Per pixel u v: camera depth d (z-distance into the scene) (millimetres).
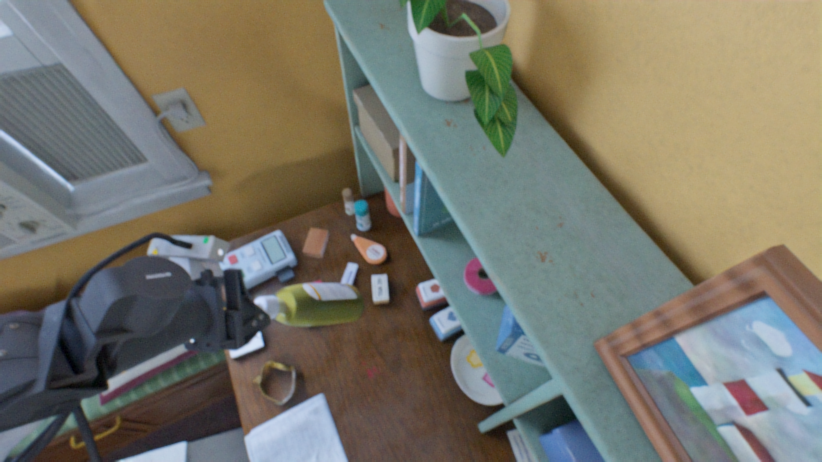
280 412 866
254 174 1289
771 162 364
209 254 474
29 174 1001
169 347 459
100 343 379
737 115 373
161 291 392
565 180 504
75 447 1145
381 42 624
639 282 440
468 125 546
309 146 1294
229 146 1163
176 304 407
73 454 1282
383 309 977
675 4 387
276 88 1080
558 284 436
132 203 1127
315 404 869
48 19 774
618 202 535
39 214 995
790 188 359
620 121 485
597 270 445
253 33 945
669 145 440
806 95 328
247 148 1195
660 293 434
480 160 517
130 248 434
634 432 370
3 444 385
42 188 1024
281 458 823
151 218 1256
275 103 1115
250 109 1097
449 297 706
